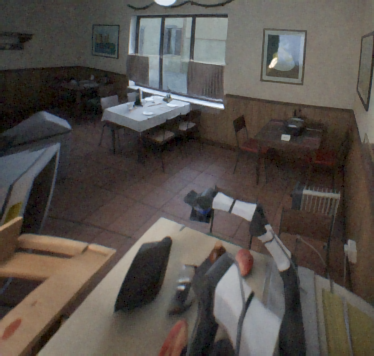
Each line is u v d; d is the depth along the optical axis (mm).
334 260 1603
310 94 3283
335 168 3205
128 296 789
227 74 3608
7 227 1042
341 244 1745
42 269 988
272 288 834
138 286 791
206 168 2975
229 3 3554
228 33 3576
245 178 2841
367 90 1982
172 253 952
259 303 477
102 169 2500
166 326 772
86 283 900
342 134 3180
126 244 1645
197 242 1010
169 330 766
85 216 1887
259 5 3427
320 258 1612
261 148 2923
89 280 907
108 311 820
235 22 3538
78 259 979
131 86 4278
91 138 3230
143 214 1903
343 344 761
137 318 795
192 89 3729
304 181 2853
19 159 1501
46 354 787
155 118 2908
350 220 1645
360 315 817
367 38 2286
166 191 2284
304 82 3299
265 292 835
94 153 2826
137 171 2565
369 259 1023
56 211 1967
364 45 2498
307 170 3166
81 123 3737
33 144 2130
